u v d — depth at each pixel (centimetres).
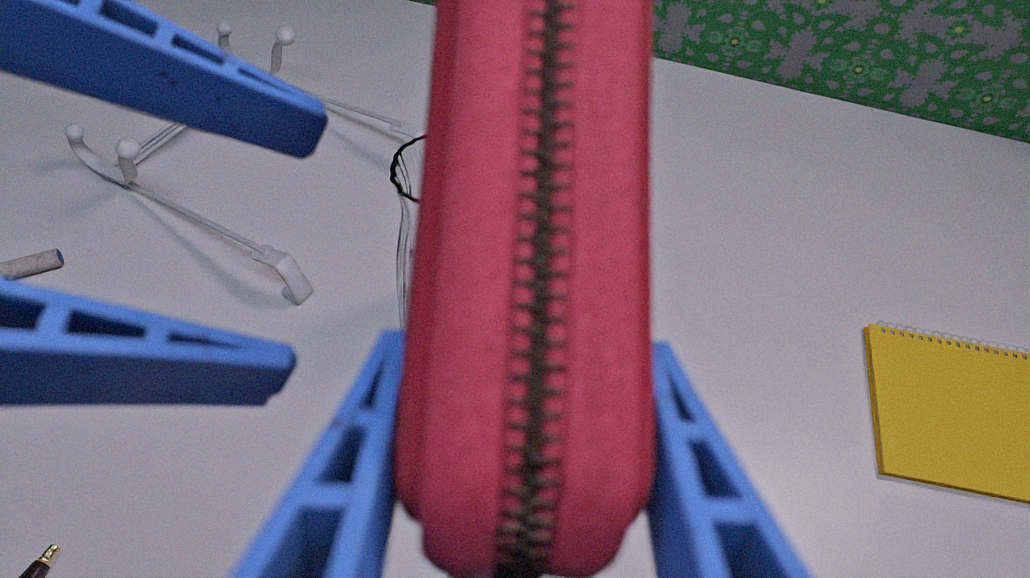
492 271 7.4
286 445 55.8
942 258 71.2
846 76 81.6
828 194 75.2
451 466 6.9
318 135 14.0
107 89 12.8
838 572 53.0
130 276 63.7
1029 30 72.1
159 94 12.9
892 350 63.2
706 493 7.9
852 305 67.1
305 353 60.5
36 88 76.4
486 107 7.8
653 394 7.8
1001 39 73.5
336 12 87.3
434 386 7.1
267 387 10.5
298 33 84.5
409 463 7.3
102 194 68.8
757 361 63.0
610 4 8.2
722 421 59.4
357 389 8.3
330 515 6.8
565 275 7.3
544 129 7.7
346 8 87.9
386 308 63.5
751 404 60.5
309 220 68.6
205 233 66.9
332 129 75.8
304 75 80.4
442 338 7.2
